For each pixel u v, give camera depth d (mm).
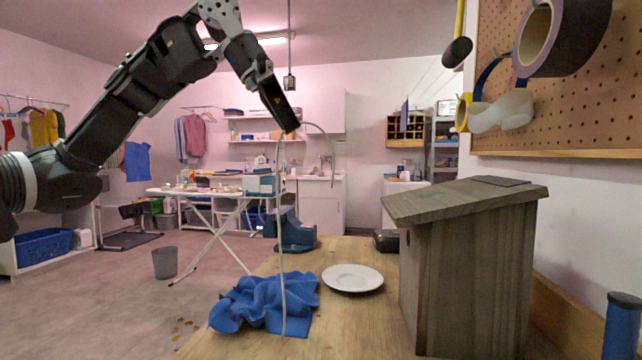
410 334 453
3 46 2798
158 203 4848
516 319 393
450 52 710
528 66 385
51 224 3236
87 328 1888
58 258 2914
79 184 484
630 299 274
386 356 420
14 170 417
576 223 436
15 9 2427
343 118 3697
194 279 2617
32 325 1926
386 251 848
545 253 511
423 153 3806
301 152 4183
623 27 336
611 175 375
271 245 3573
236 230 3938
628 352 275
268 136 4040
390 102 3827
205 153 4539
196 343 451
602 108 364
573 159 445
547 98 477
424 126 3516
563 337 418
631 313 271
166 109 4609
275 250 862
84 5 2369
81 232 3133
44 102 3158
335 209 3576
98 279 2630
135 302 2217
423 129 3522
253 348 439
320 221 3638
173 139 4642
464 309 402
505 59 629
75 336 1806
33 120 2915
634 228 341
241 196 2243
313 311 540
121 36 2995
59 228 3141
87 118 465
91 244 3238
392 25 2776
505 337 398
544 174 518
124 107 496
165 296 2307
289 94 4125
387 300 579
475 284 396
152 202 4258
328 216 3607
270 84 396
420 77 3710
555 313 437
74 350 1677
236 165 4441
